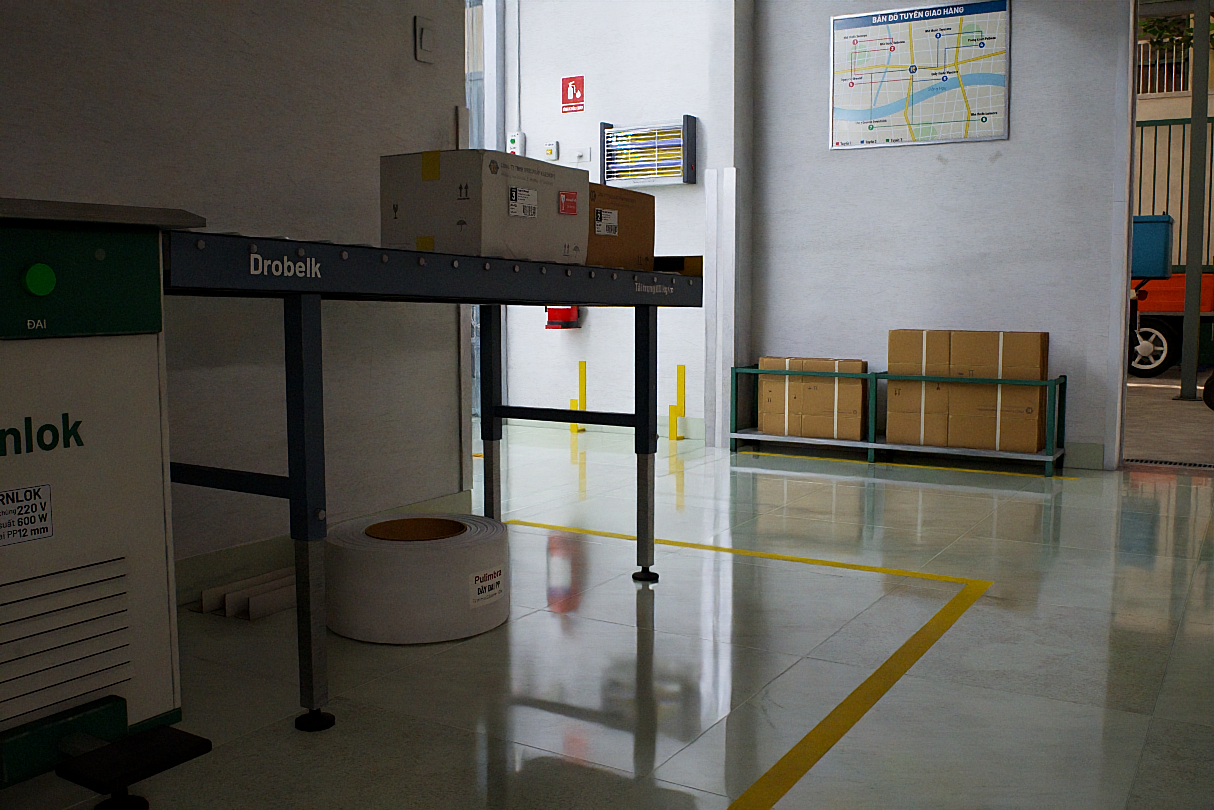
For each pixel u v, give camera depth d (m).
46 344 1.246
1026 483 3.909
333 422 2.770
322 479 1.700
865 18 4.529
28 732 1.216
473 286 1.989
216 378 2.455
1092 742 1.652
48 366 1.250
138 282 1.332
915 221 4.496
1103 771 1.549
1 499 1.208
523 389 5.592
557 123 5.357
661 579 2.621
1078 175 4.157
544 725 1.736
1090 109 4.114
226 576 2.495
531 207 2.315
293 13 2.588
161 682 1.401
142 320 1.340
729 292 4.735
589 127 5.265
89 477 1.301
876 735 1.690
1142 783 1.508
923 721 1.744
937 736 1.684
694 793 1.497
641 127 5.011
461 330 3.169
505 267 2.068
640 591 2.517
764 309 4.875
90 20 2.143
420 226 2.263
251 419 2.546
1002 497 3.645
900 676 1.950
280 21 2.556
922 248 4.491
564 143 5.345
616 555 2.861
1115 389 4.148
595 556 2.850
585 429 5.407
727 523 3.253
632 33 5.103
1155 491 3.739
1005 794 1.483
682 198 5.039
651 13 5.043
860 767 1.576
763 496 3.679
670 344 5.134
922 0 4.405
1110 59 4.062
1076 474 4.096
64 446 1.271
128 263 1.319
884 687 1.896
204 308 2.418
